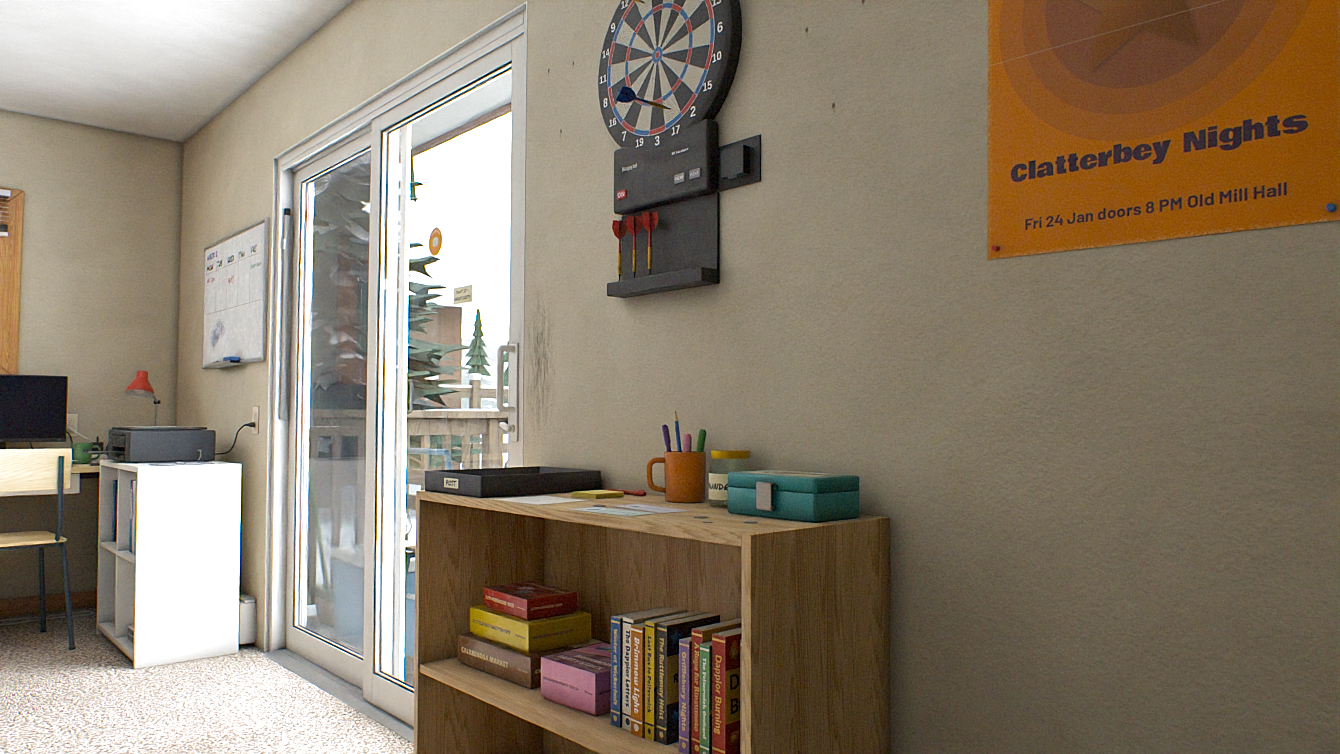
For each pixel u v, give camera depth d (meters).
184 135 4.712
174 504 3.502
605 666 1.670
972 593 1.368
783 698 1.291
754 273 1.720
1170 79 1.177
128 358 4.637
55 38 3.487
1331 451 1.037
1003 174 1.348
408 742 2.650
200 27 3.400
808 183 1.628
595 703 1.621
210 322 4.318
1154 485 1.180
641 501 1.757
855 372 1.541
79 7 3.222
